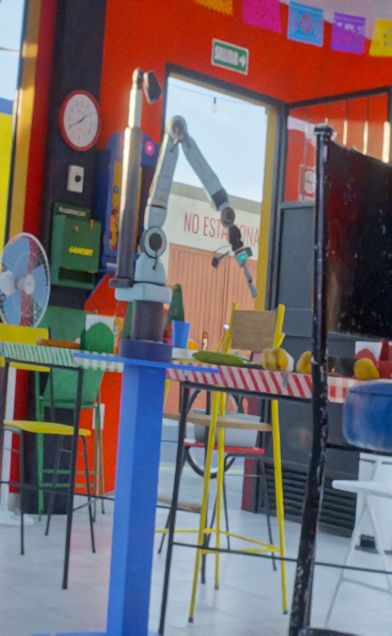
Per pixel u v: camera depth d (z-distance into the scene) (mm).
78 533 5487
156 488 3291
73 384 5847
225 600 4285
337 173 1448
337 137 7491
